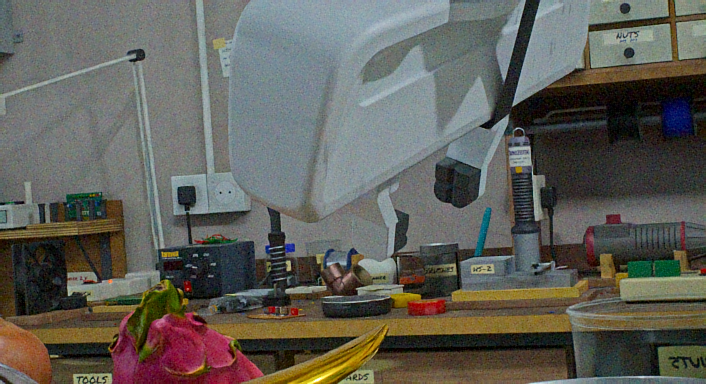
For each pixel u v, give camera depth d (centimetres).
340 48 40.6
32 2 295.9
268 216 275.9
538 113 251.4
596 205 250.9
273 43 41.8
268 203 43.8
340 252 245.6
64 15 292.9
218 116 279.6
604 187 250.3
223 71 278.8
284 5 42.4
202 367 57.5
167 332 57.6
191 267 246.4
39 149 296.1
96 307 216.1
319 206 43.2
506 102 51.5
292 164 42.3
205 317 207.7
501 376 184.4
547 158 254.2
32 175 296.9
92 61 290.6
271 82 42.0
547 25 52.6
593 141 250.9
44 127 295.5
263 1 42.8
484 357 185.2
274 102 42.1
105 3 289.0
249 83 42.6
